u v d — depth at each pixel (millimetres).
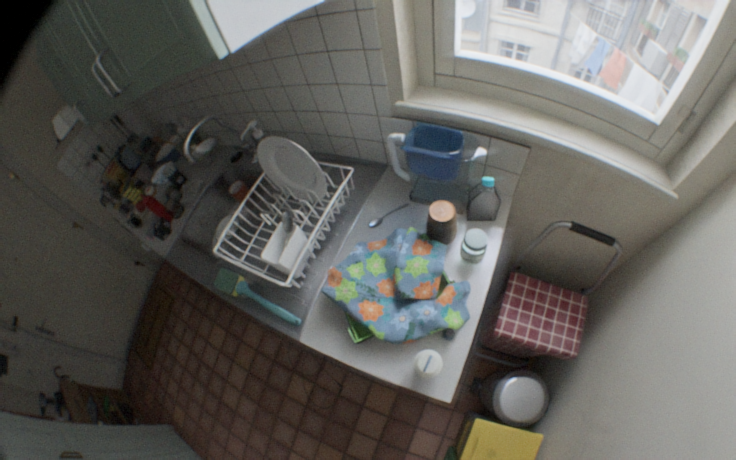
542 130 510
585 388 794
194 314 1572
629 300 709
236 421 1304
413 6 373
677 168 434
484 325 1192
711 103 265
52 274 561
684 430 307
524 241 949
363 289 581
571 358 827
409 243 615
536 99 512
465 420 1207
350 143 750
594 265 899
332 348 607
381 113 604
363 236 712
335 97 582
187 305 1599
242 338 1508
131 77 181
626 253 752
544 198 705
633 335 631
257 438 1272
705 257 397
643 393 491
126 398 1160
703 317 369
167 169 821
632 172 470
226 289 642
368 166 813
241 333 1520
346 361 596
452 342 606
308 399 1375
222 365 1438
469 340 607
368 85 525
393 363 593
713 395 272
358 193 773
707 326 350
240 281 646
